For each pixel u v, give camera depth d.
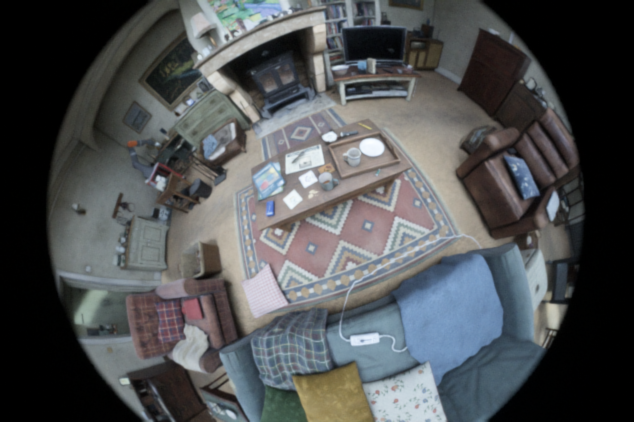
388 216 1.116
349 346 0.532
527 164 0.399
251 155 1.849
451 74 1.423
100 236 0.717
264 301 1.023
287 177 0.954
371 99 1.681
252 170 1.081
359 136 0.868
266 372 0.541
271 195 0.927
